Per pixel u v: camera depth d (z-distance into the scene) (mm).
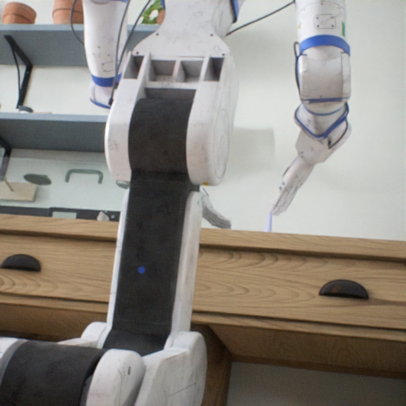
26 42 2773
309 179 2530
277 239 1817
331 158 2540
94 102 1954
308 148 1917
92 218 2061
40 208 2136
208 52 1572
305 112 1716
